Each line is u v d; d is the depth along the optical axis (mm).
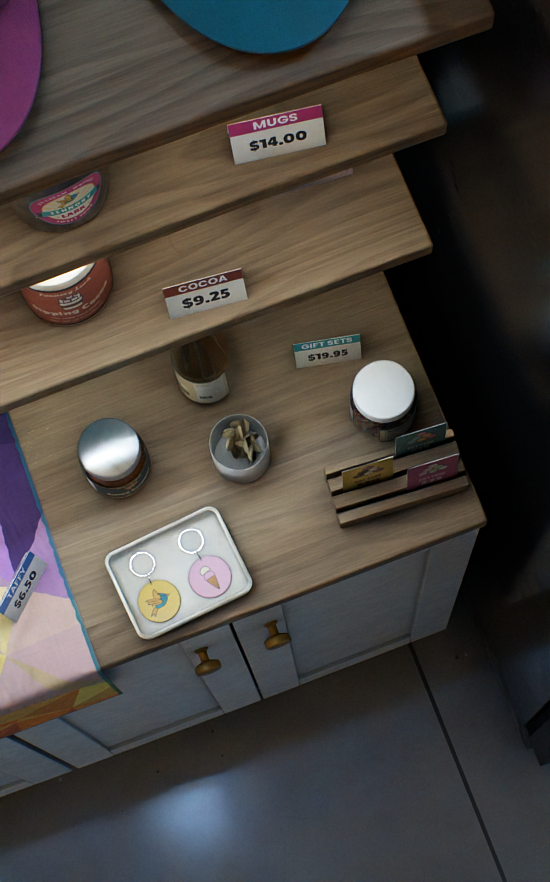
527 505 1923
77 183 1263
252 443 1833
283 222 1613
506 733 2717
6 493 1907
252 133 1322
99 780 2718
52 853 2692
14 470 1913
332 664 2590
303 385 1928
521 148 1374
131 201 1343
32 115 1086
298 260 1603
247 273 1601
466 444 2176
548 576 1955
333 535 1886
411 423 1893
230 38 1075
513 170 1427
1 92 1069
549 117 1262
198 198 1342
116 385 1935
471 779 2701
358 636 2439
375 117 1354
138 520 1896
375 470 1836
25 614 1874
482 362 1873
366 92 1360
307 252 1605
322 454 1908
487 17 1095
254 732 2730
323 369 1932
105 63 1093
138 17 1100
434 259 1923
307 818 2694
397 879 2666
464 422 2130
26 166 1077
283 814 2697
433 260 1931
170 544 1885
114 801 2709
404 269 2143
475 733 2718
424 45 1101
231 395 1928
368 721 2728
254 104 1093
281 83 1086
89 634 1867
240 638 2052
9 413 1930
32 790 2717
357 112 1356
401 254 1602
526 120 1327
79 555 1889
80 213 1312
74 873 2683
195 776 2715
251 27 1074
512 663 2483
